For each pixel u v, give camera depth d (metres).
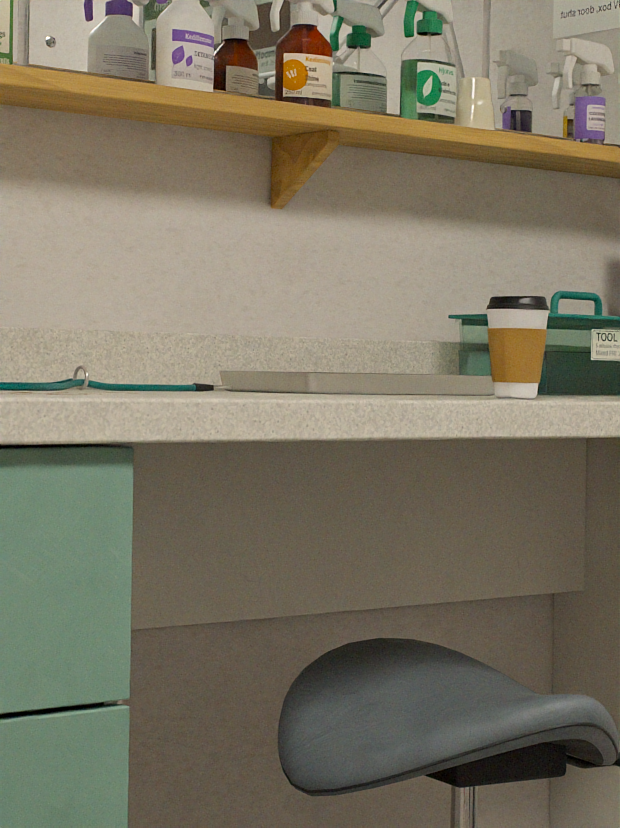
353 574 2.425
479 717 1.871
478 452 2.563
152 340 2.266
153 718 2.305
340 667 2.100
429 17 2.450
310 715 2.014
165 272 2.298
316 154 2.326
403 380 2.224
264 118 2.220
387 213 2.526
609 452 2.669
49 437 1.524
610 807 2.667
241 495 2.306
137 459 2.207
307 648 2.458
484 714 1.874
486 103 2.517
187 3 2.193
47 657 1.550
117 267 2.254
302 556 2.370
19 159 2.164
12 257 2.162
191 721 2.342
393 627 2.553
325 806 2.485
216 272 2.348
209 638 2.356
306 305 2.441
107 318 2.247
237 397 1.726
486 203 2.644
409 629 2.572
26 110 2.168
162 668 2.311
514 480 2.609
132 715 2.285
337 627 2.490
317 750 1.948
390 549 2.465
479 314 2.493
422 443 2.496
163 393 1.942
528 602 2.720
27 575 1.536
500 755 1.942
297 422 1.688
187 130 2.314
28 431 1.511
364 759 1.903
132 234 2.266
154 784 2.308
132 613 2.208
